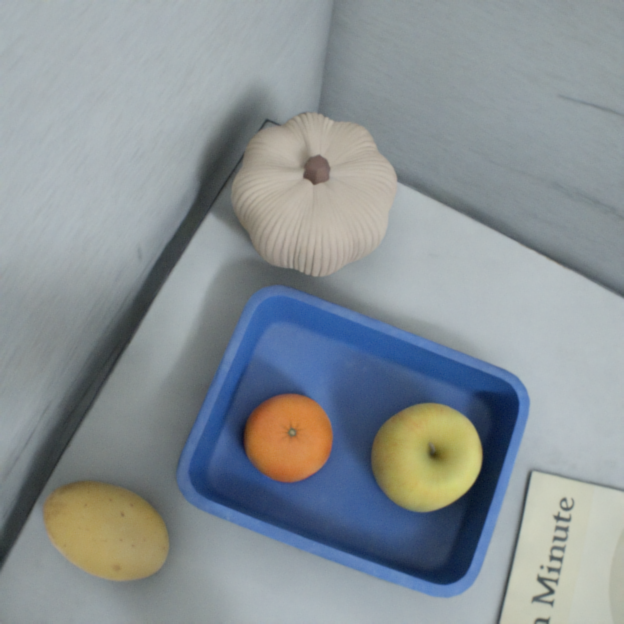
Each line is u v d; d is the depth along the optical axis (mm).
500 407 528
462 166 850
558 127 703
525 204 854
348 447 524
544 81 654
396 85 773
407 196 598
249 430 483
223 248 570
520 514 520
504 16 605
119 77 369
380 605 492
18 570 478
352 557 459
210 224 576
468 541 485
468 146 809
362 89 808
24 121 304
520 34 615
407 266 578
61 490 461
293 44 644
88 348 525
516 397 505
